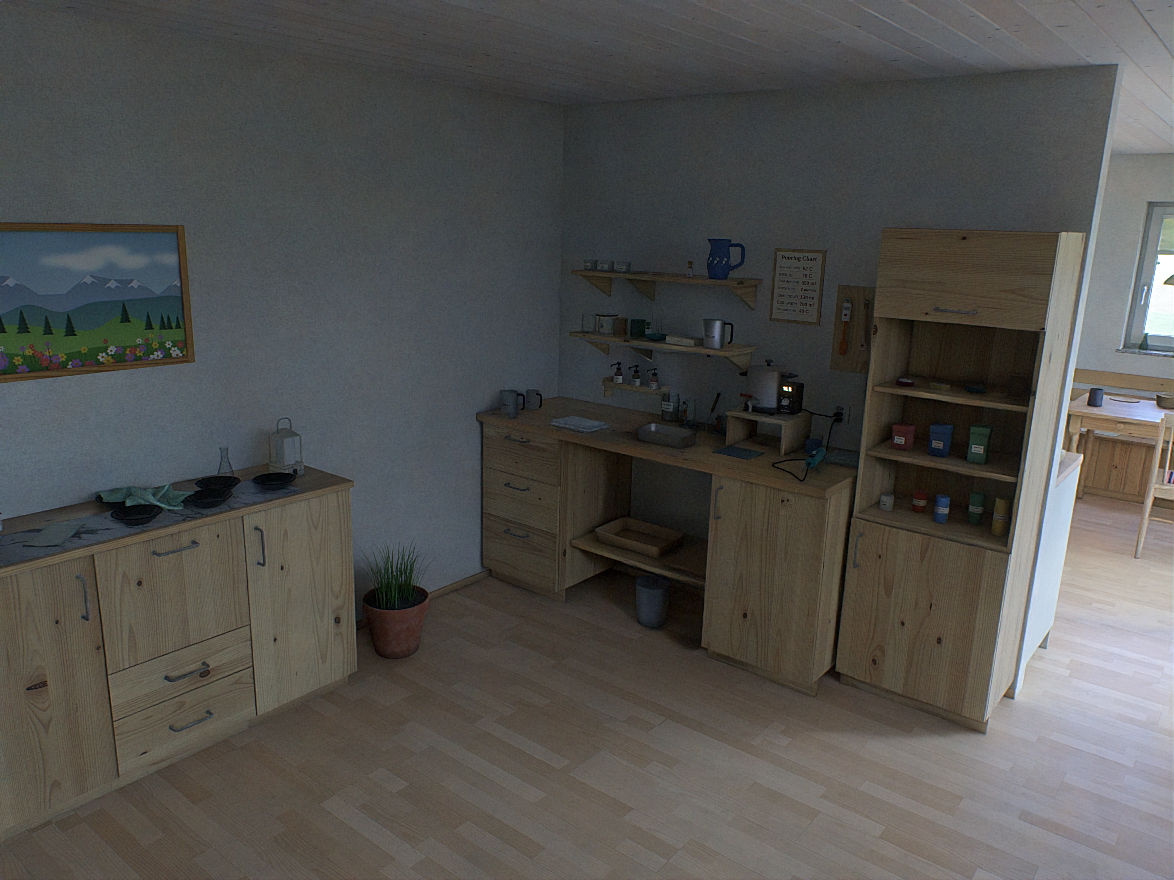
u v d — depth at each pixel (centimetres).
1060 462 371.9
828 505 330.3
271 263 336.6
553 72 350.1
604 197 441.9
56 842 261.8
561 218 461.2
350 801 283.9
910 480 367.1
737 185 395.3
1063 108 311.6
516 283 443.3
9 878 247.3
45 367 280.1
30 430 281.2
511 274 439.4
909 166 347.6
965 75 329.5
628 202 433.5
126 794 284.2
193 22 275.7
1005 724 339.1
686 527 445.4
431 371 409.3
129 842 262.7
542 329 464.8
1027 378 332.3
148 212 297.9
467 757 308.7
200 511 291.4
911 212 350.2
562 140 451.4
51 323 279.2
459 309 416.2
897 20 246.6
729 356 389.0
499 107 413.7
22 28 260.7
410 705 340.5
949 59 300.5
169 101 296.9
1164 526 576.6
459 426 429.6
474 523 450.0
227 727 307.0
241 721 311.0
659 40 282.9
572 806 284.5
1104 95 303.4
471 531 449.3
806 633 344.4
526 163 434.1
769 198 386.8
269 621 312.8
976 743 325.9
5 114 261.1
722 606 367.1
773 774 304.1
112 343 294.7
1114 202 638.0
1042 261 286.5
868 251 363.6
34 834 264.9
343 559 333.8
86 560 259.6
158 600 279.1
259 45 310.8
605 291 445.1
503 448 432.4
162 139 297.3
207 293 318.9
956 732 332.7
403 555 383.3
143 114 291.2
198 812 276.6
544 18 256.5
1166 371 635.9
